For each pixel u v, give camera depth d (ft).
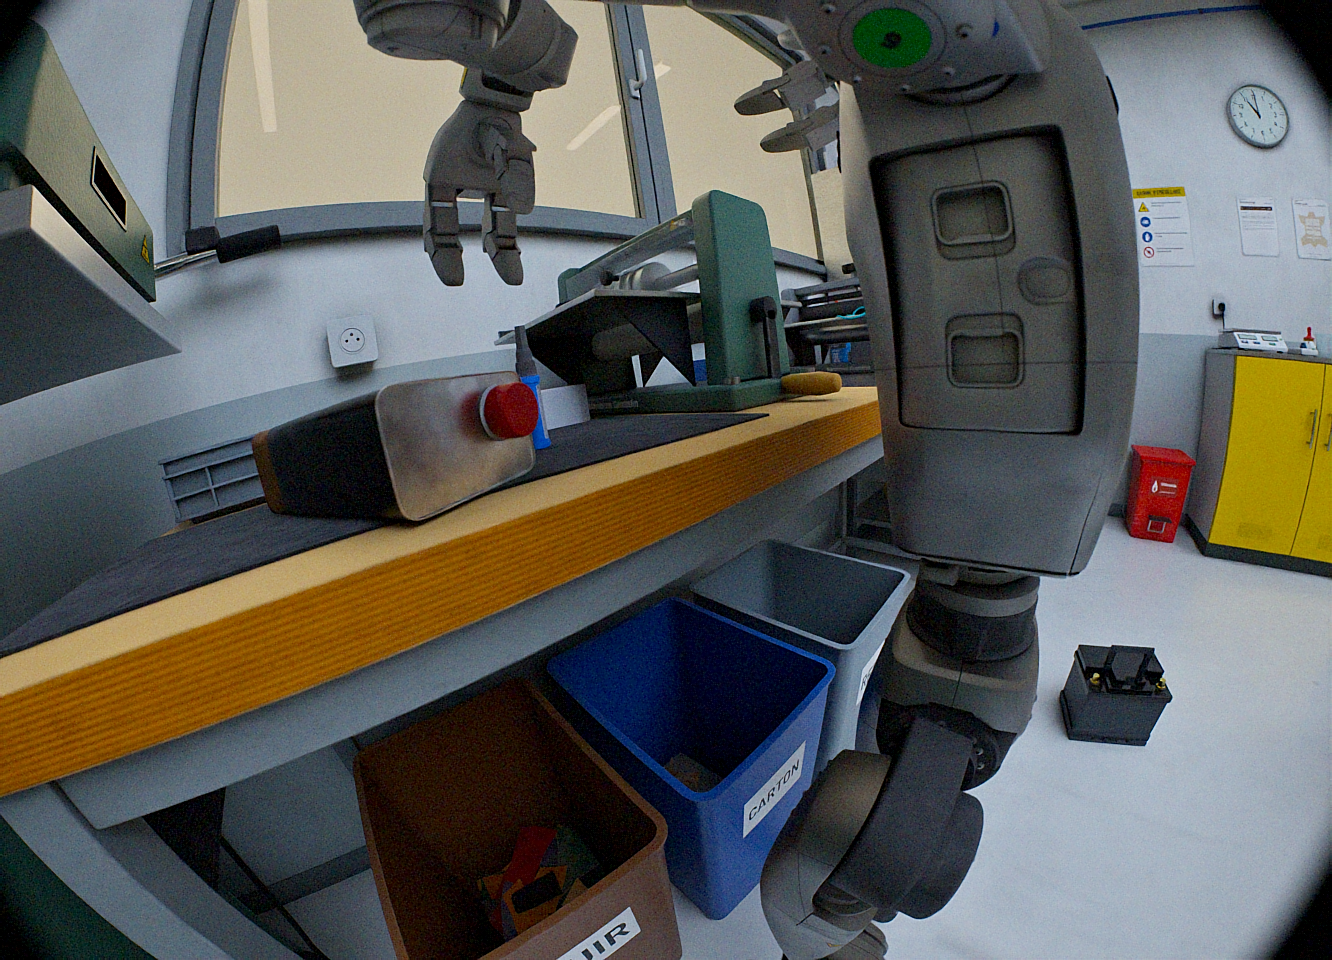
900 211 0.461
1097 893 1.105
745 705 2.471
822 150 4.906
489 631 0.622
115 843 0.213
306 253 1.694
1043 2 0.202
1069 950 0.910
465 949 1.141
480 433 0.730
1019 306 0.394
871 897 0.537
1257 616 2.040
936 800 0.566
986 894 1.471
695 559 0.915
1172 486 3.865
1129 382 0.331
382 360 2.089
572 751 1.753
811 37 0.302
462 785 1.911
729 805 1.443
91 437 1.058
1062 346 0.374
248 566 0.480
